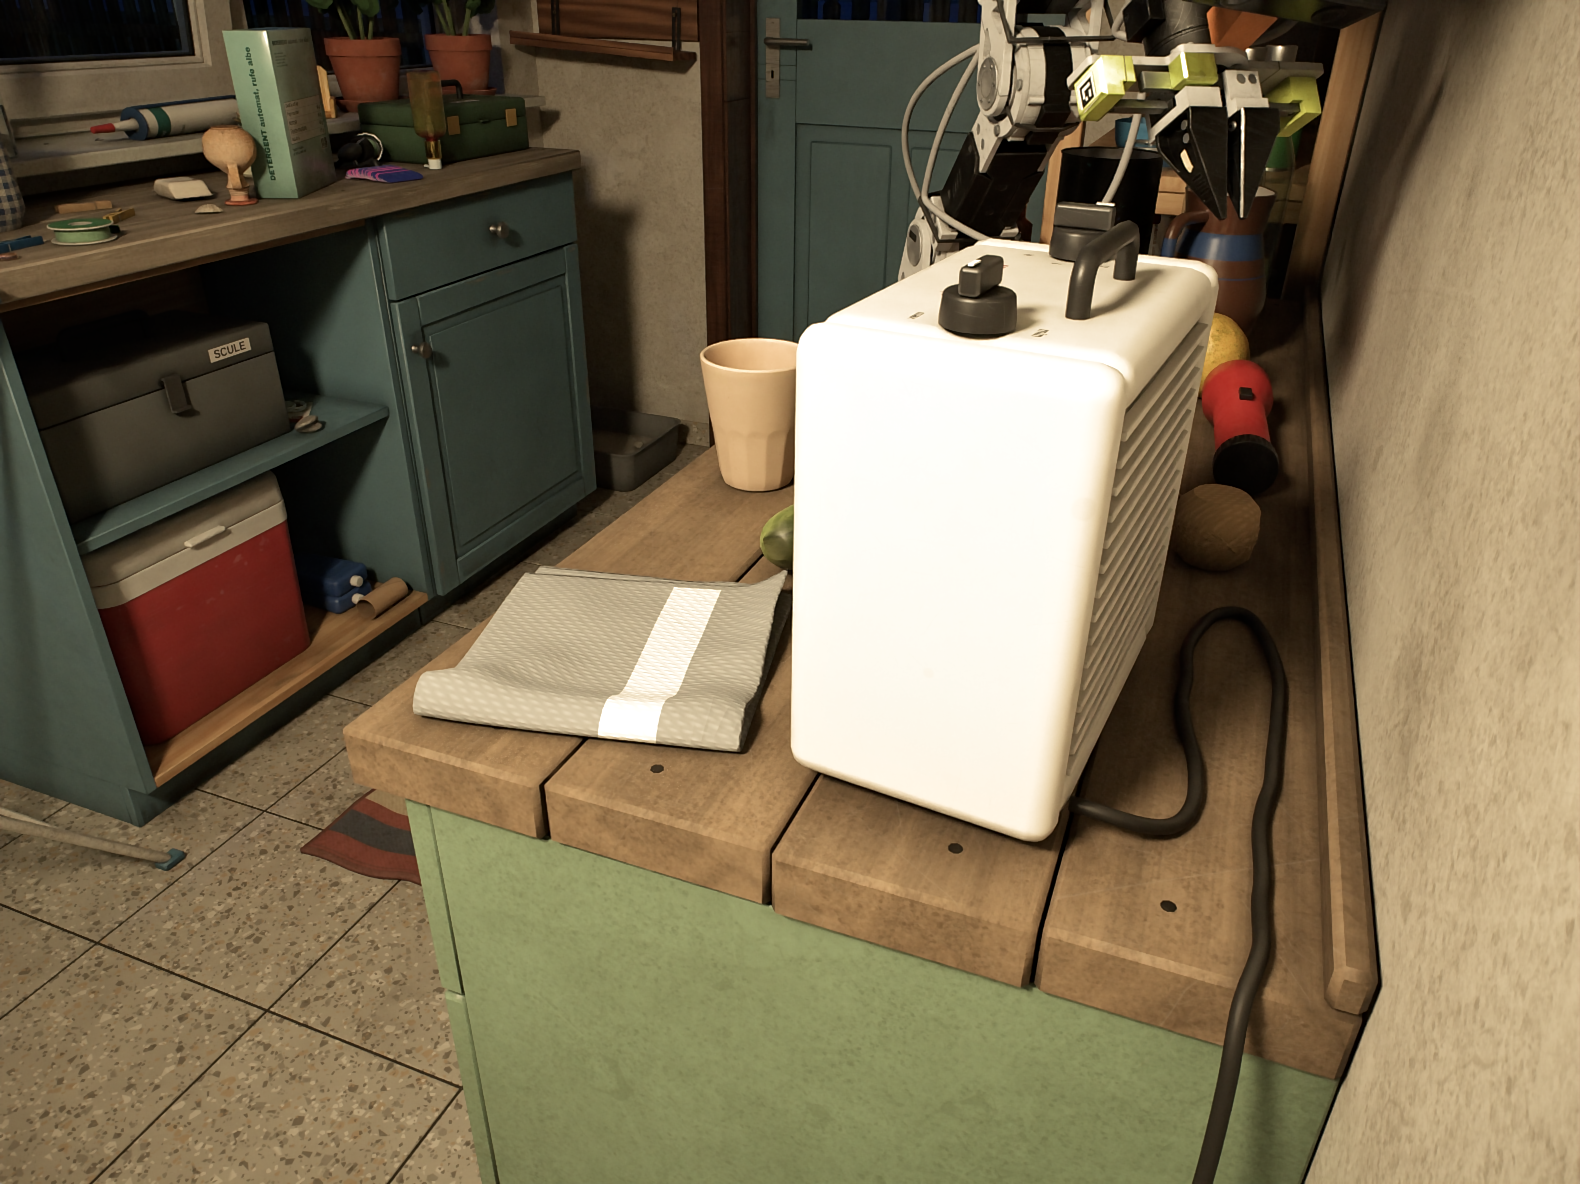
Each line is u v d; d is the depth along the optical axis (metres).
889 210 2.860
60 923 1.536
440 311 2.037
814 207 2.924
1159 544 0.574
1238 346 0.997
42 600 1.531
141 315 1.689
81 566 1.487
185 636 1.736
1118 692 0.567
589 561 0.736
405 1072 1.333
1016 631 0.435
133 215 1.591
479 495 2.258
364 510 2.150
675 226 2.920
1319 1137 0.462
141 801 1.702
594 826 0.529
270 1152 1.239
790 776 0.537
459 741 0.558
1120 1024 0.466
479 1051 0.665
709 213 2.854
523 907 0.585
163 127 1.858
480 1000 0.640
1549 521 0.328
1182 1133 0.480
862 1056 0.536
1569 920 0.256
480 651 0.623
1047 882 0.478
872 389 0.419
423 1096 1.304
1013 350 0.399
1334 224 1.376
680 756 0.550
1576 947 0.249
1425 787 0.407
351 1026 1.391
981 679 0.452
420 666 2.131
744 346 0.849
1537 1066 0.258
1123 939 0.447
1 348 1.336
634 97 2.805
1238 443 0.827
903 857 0.488
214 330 1.752
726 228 2.865
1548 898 0.271
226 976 1.458
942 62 2.647
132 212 1.588
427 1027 1.391
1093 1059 0.481
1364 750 0.532
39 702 1.654
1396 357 0.676
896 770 0.494
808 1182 0.599
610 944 0.571
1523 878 0.290
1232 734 0.573
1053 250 0.537
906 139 1.012
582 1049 0.623
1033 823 0.472
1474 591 0.394
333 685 2.052
